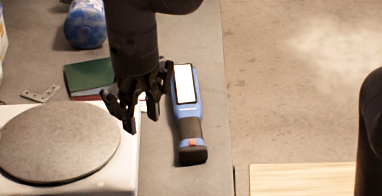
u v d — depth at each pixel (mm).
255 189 1688
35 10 2135
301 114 3255
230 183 1629
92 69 1911
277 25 3726
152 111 1484
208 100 1826
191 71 1843
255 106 3305
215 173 1652
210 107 1808
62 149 1630
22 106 1757
